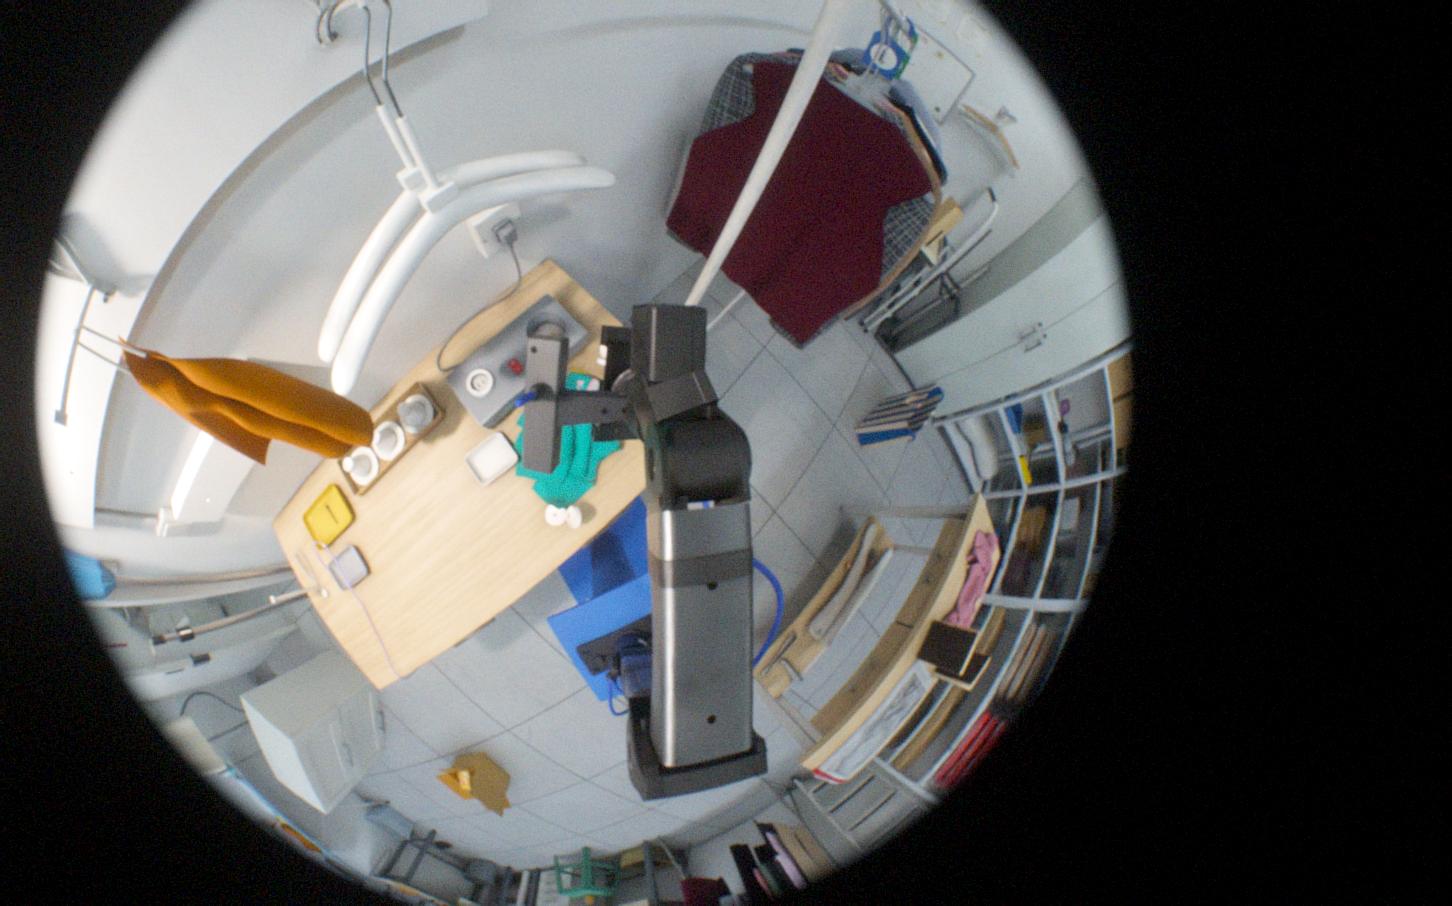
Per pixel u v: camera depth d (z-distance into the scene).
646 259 1.136
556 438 0.284
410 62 0.195
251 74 0.071
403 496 0.557
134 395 0.124
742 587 0.149
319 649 1.064
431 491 0.561
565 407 0.275
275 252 0.244
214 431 0.209
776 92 0.333
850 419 1.421
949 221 0.702
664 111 0.524
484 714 1.026
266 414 0.247
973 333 0.853
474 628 0.485
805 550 1.246
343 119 0.199
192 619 0.639
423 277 0.477
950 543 0.518
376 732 0.857
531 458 0.287
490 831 0.618
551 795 0.817
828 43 0.099
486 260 0.562
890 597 1.099
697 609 0.146
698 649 0.135
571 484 0.557
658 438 0.187
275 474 0.463
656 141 0.600
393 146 0.270
